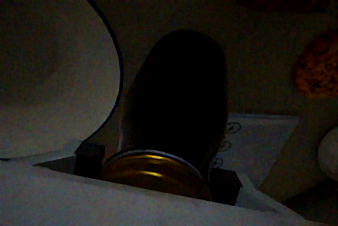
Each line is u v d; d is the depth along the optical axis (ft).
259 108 1.119
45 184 0.249
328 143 1.181
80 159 0.385
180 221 0.242
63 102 0.907
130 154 0.377
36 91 0.905
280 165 1.363
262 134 1.130
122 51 0.892
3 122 0.898
